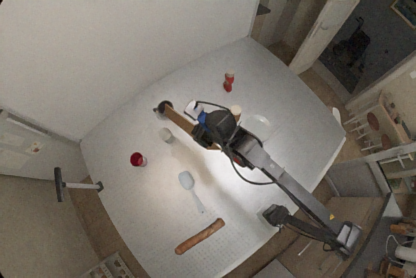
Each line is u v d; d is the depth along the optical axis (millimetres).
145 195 791
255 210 776
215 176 836
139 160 847
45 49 344
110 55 618
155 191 801
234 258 685
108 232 1317
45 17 263
